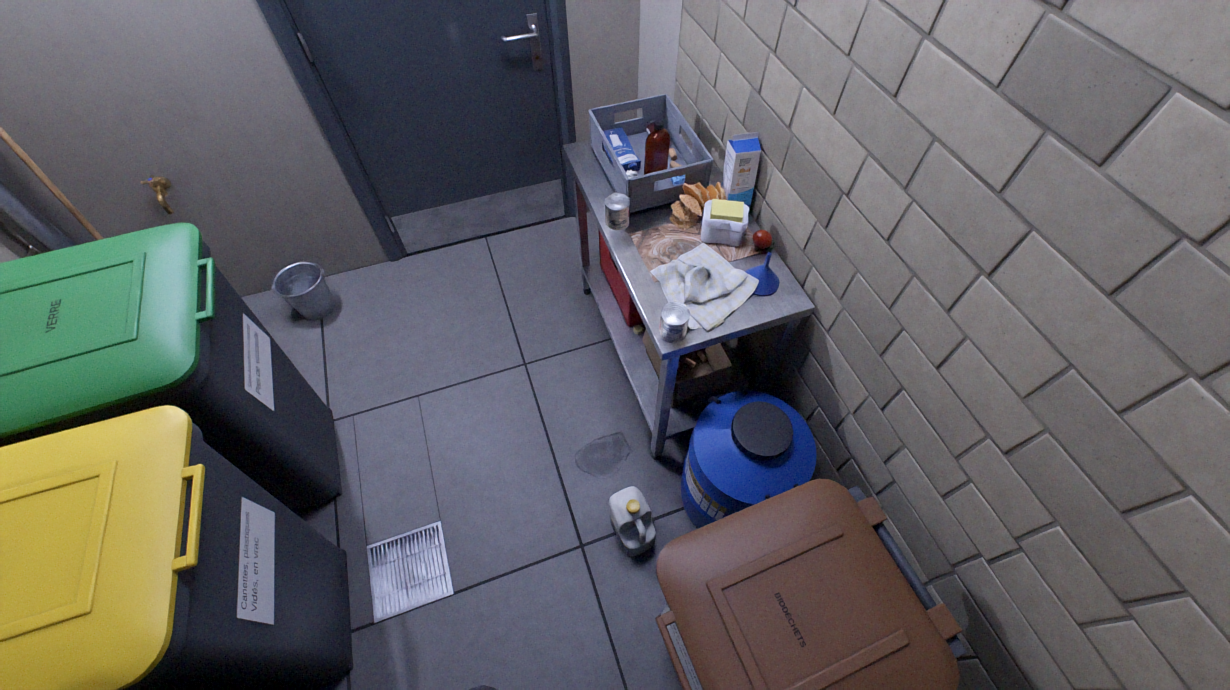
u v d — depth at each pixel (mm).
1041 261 945
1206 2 657
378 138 2326
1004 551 1216
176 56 1857
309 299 2517
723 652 1076
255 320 1817
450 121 2377
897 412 1432
